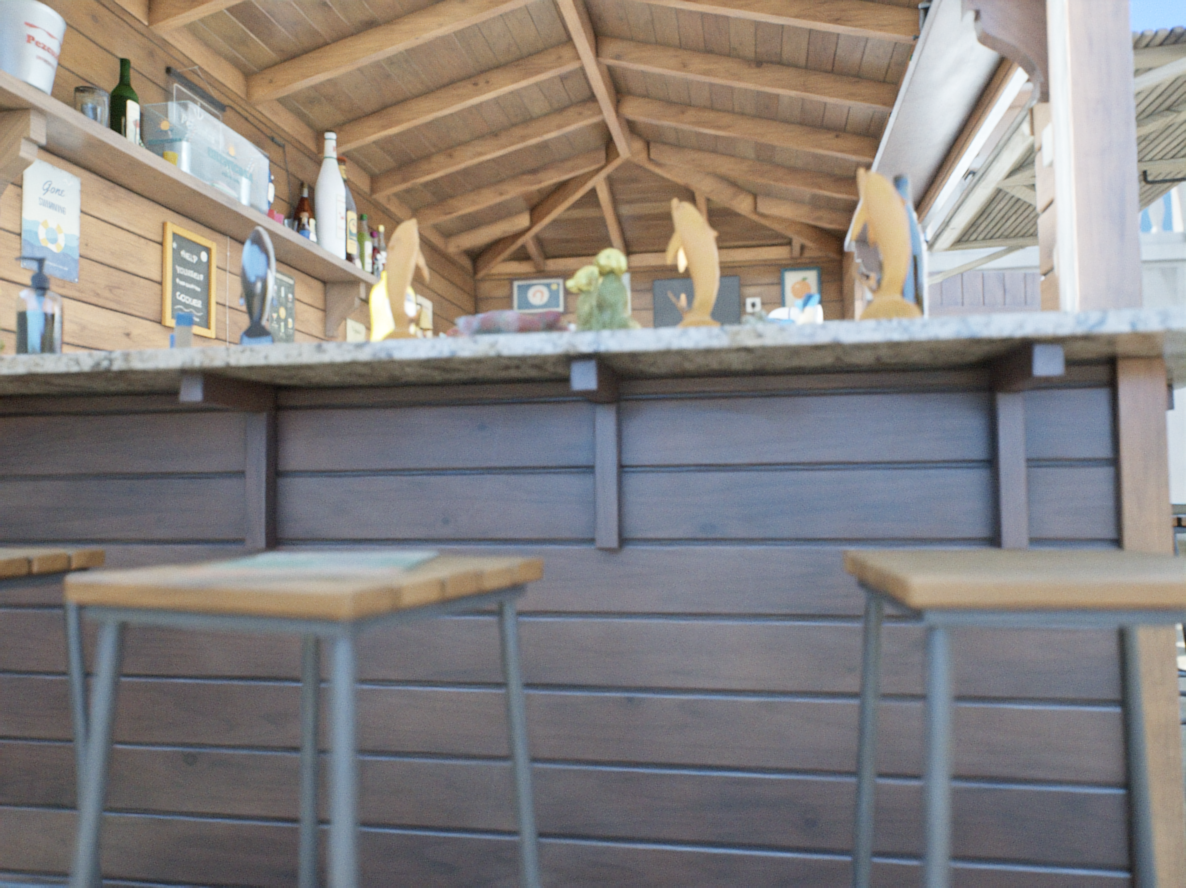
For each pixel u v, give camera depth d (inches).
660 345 50.83
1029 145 91.28
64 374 58.93
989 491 57.95
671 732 60.77
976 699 57.75
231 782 66.20
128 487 68.83
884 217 51.63
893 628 58.59
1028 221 121.04
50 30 84.85
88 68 101.91
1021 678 57.09
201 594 32.89
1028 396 57.84
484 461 64.00
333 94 145.22
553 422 63.25
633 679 61.39
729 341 50.16
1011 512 56.17
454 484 64.28
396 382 65.09
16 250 91.43
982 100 88.24
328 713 65.12
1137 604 30.95
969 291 201.47
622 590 61.83
